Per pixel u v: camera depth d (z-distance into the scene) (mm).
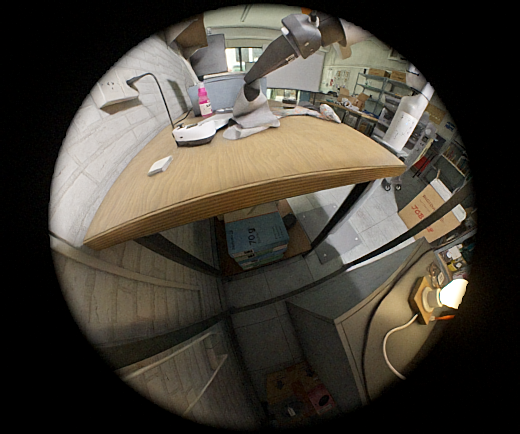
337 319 158
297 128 212
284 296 565
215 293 572
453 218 374
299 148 154
